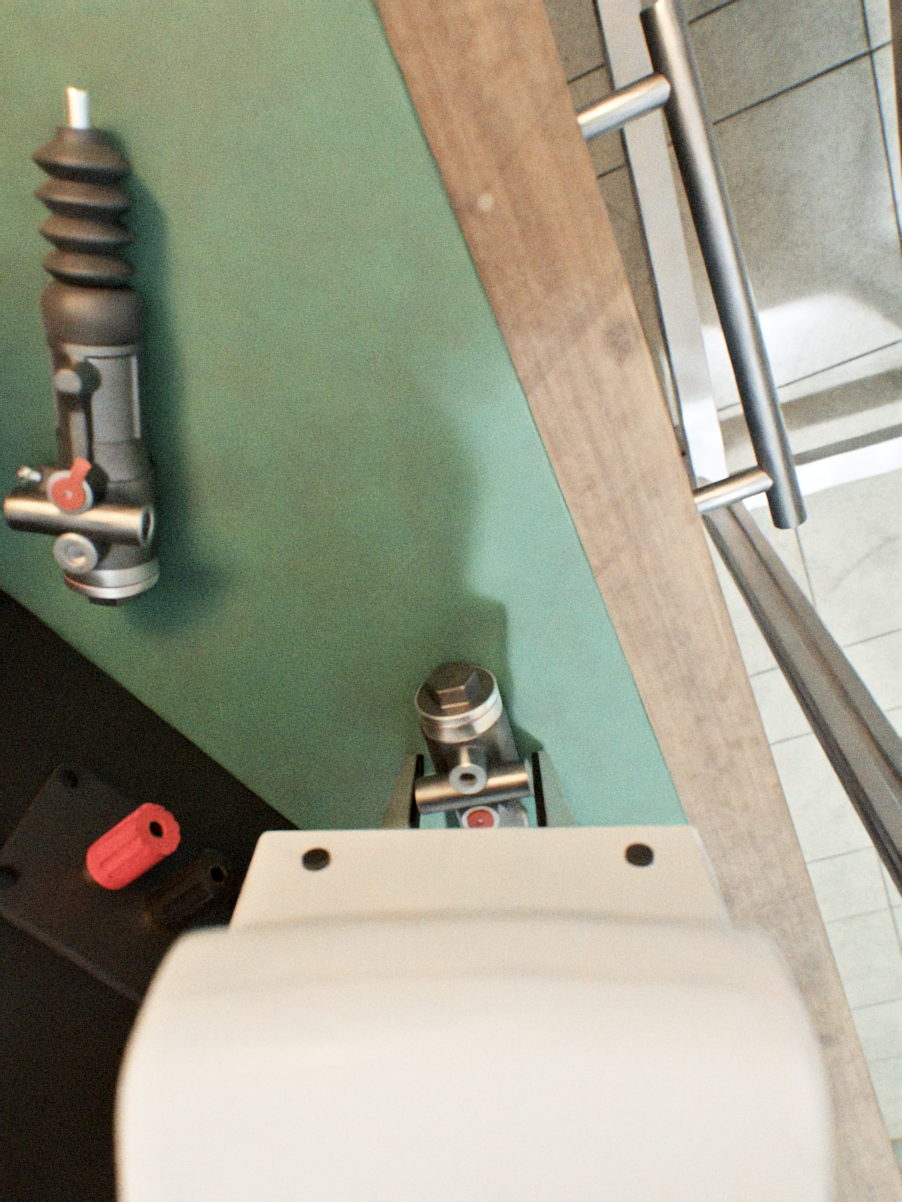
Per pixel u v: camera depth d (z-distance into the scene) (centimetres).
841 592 116.8
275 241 19.3
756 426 30.2
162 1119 7.4
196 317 20.2
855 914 146.8
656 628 24.3
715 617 24.0
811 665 65.2
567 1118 7.2
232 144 18.4
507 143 18.5
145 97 18.1
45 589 24.1
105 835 20.4
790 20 85.9
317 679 25.2
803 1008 32.0
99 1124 17.6
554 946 8.1
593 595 23.4
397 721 25.8
